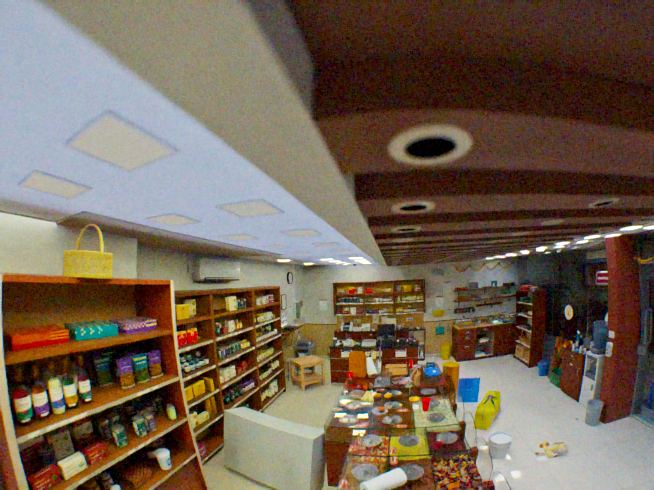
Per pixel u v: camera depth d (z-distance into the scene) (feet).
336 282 23.624
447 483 3.737
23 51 0.498
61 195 2.188
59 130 1.099
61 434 2.266
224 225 5.066
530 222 3.285
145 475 3.223
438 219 3.339
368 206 2.455
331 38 0.892
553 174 1.905
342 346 17.117
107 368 3.692
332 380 16.721
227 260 11.846
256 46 0.579
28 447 1.701
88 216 3.217
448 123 1.011
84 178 1.944
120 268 5.171
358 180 2.291
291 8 0.711
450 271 21.877
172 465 3.939
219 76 0.680
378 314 21.877
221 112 0.886
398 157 1.362
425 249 7.120
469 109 0.902
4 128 0.842
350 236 4.310
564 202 2.114
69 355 3.273
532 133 0.973
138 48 0.462
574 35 0.603
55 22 0.464
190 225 4.870
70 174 1.769
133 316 5.364
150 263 7.714
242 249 9.109
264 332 15.184
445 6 0.665
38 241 2.948
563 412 7.755
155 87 0.647
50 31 0.485
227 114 0.907
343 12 0.746
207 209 3.788
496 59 0.897
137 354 4.645
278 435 6.812
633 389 5.610
